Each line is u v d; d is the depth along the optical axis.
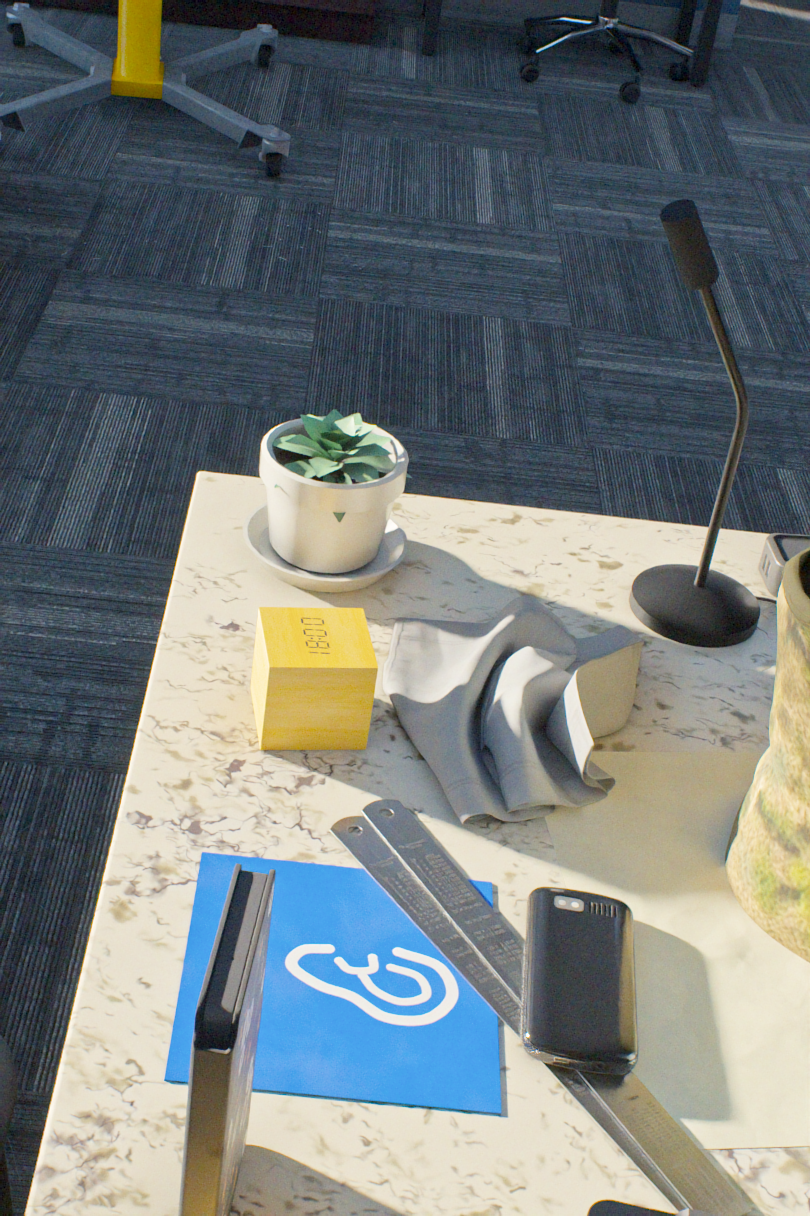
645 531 1.286
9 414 2.853
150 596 2.455
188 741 1.023
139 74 4.071
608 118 4.519
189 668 1.083
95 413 2.887
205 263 3.454
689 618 1.167
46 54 4.460
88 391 2.949
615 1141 0.808
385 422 2.971
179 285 3.352
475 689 1.047
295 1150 0.787
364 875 0.942
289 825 0.971
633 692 1.080
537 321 3.392
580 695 1.043
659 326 3.436
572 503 2.807
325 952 0.891
